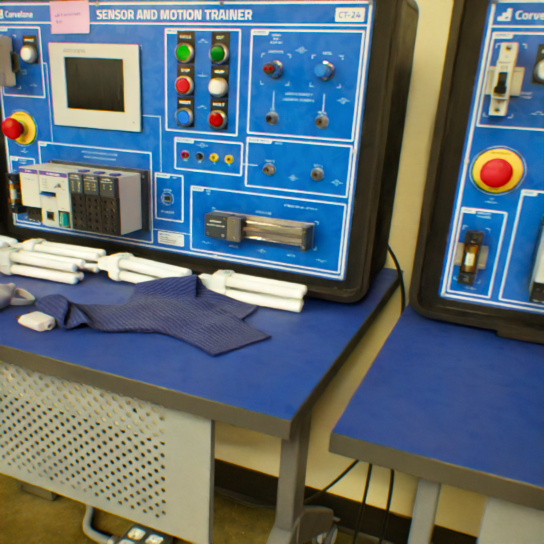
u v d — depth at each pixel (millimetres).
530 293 725
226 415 606
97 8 905
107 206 915
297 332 790
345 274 885
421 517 872
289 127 846
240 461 1480
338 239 871
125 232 942
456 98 750
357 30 769
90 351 704
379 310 934
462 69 737
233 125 879
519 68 703
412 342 777
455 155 773
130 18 889
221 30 840
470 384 671
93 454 911
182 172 938
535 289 712
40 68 981
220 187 920
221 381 648
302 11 788
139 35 892
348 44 778
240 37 832
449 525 1300
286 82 827
